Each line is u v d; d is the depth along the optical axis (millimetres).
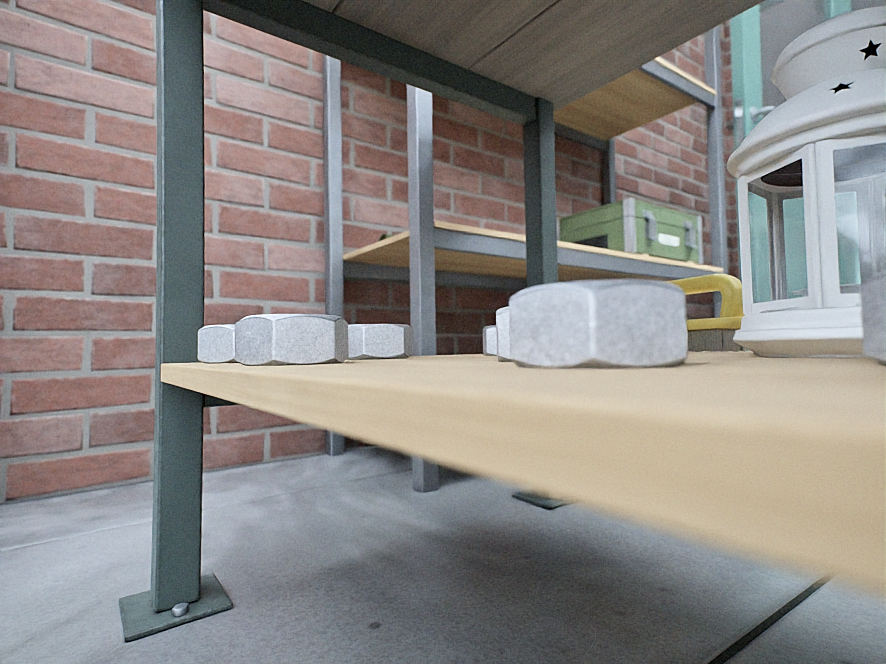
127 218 1030
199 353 450
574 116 1762
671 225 1482
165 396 503
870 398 78
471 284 1528
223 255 1135
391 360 424
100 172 1008
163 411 501
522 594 523
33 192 947
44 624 493
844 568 54
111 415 997
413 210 931
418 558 617
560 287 197
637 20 668
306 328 336
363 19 654
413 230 930
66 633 475
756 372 153
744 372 154
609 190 1959
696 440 67
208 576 568
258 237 1185
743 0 638
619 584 543
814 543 56
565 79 808
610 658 417
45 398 940
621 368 194
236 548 662
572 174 1889
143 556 646
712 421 66
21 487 916
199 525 515
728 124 1811
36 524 786
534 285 857
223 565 611
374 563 605
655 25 680
